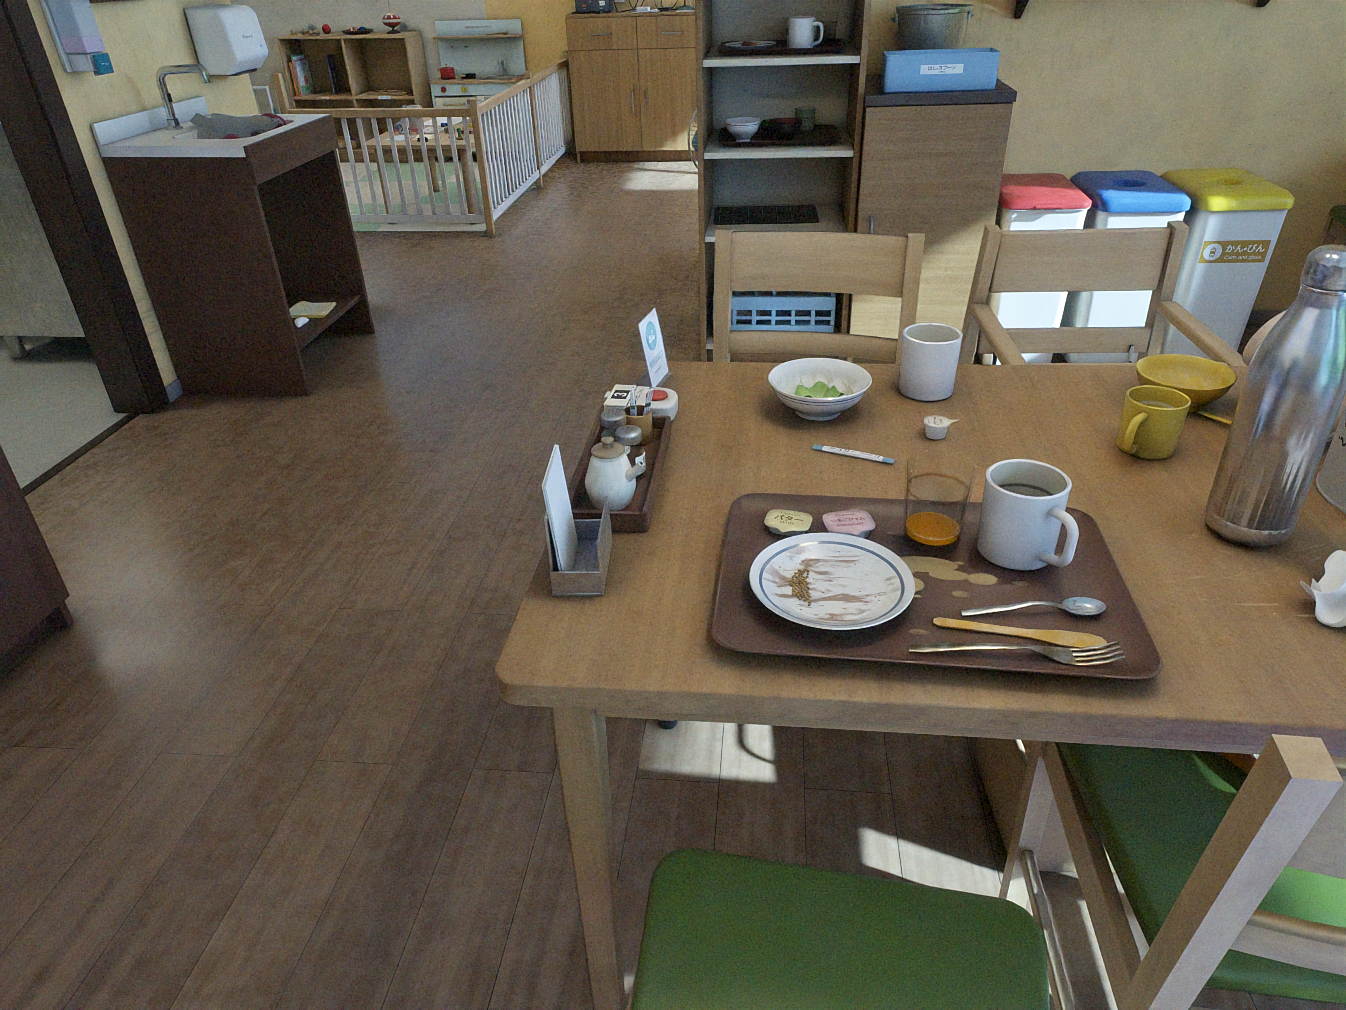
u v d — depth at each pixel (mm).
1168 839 991
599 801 956
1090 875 1012
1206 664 823
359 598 2153
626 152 6405
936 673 822
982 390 1329
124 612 2138
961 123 2746
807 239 1800
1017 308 3051
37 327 3343
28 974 1389
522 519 2430
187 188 2835
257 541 2378
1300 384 872
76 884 1517
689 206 5285
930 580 930
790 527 1001
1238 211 2827
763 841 1538
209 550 2349
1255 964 873
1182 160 3187
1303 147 3133
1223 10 2960
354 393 3164
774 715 815
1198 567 947
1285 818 643
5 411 3113
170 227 2904
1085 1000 1301
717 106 3229
